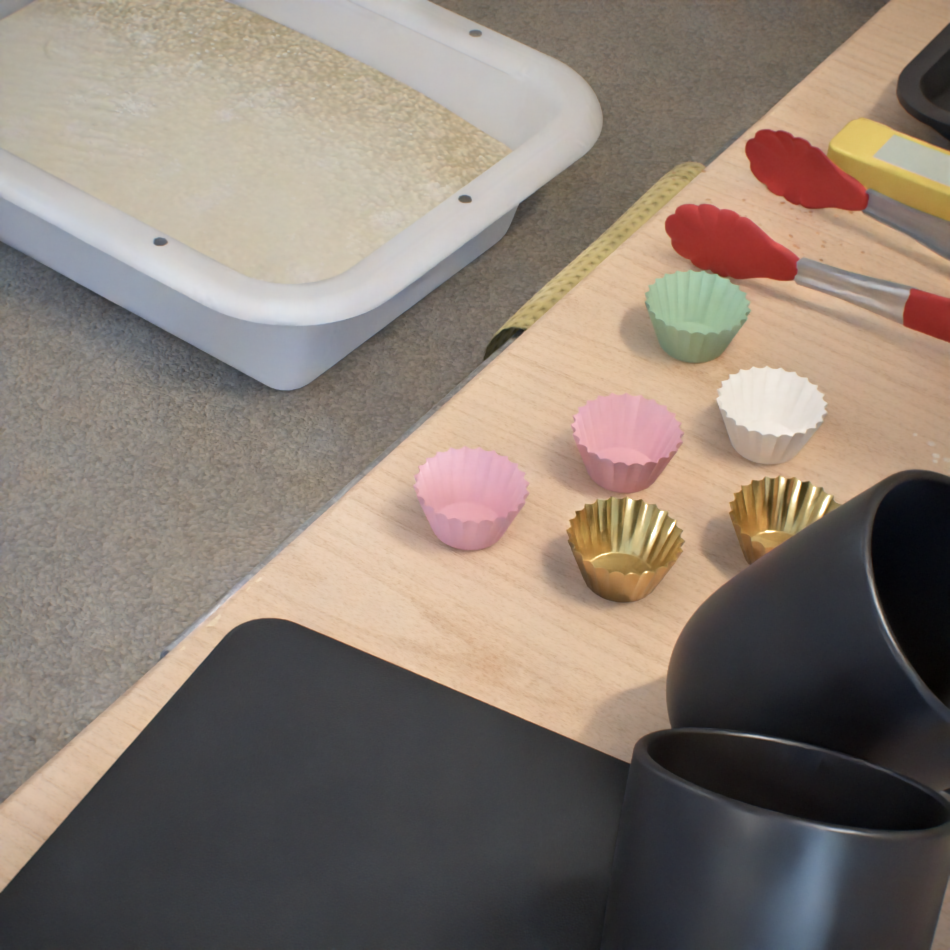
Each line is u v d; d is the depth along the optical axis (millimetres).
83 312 2225
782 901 670
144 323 2219
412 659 871
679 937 681
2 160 2125
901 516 804
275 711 843
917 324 1008
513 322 1098
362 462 2104
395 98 2325
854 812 744
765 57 2595
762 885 670
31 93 2293
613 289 1030
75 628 1944
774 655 767
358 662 862
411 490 934
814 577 760
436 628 883
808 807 749
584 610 894
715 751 745
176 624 1954
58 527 2024
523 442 958
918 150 1083
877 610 740
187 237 2153
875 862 671
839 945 673
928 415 984
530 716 855
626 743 849
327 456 2107
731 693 779
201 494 2063
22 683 1899
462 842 807
